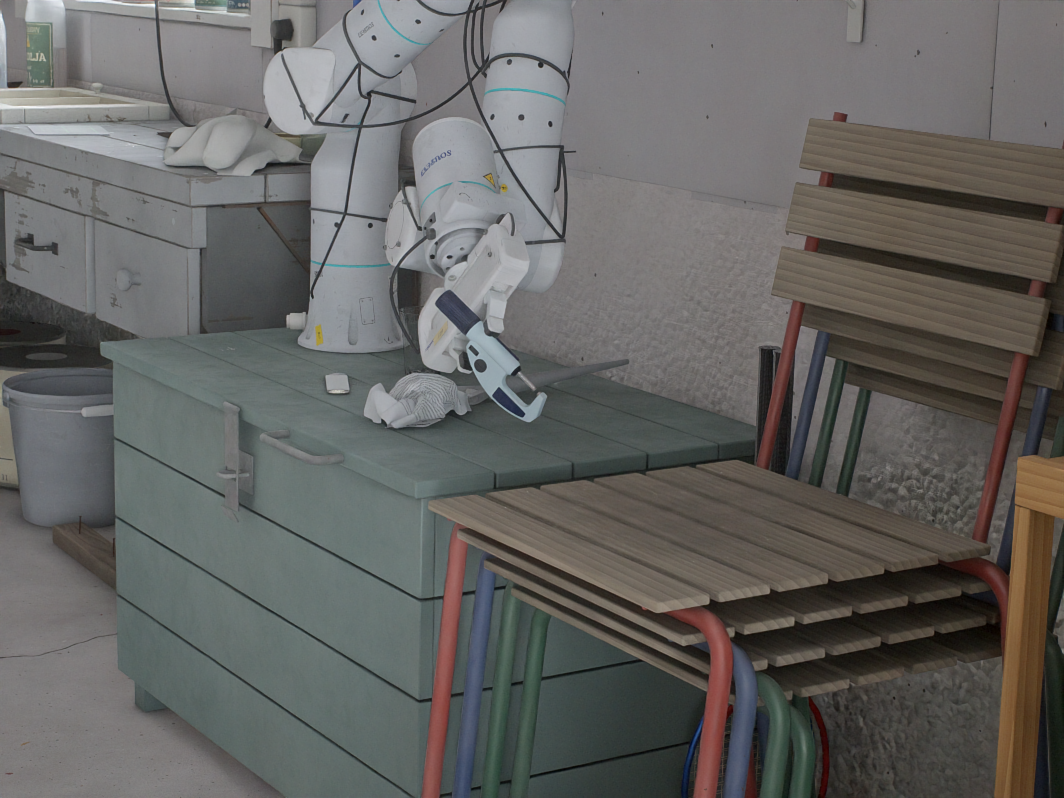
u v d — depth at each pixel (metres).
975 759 2.525
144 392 3.035
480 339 2.454
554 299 3.191
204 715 2.959
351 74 2.919
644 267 2.993
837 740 2.733
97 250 3.650
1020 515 2.006
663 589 1.939
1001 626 2.106
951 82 2.449
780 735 1.959
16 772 2.959
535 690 2.368
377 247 3.082
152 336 3.481
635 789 2.625
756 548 2.078
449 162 2.593
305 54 2.964
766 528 2.150
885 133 2.297
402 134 3.528
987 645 2.147
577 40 3.075
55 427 4.103
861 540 2.115
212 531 2.878
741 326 2.822
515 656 2.492
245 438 2.762
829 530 2.149
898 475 2.591
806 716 2.589
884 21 2.533
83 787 2.913
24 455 4.155
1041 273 2.093
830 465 2.695
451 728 2.464
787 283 2.397
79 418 4.101
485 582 2.310
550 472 2.455
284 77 2.991
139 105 4.212
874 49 2.552
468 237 2.538
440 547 2.410
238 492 2.748
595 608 2.117
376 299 3.096
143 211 3.444
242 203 3.329
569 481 2.486
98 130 3.964
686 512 2.204
